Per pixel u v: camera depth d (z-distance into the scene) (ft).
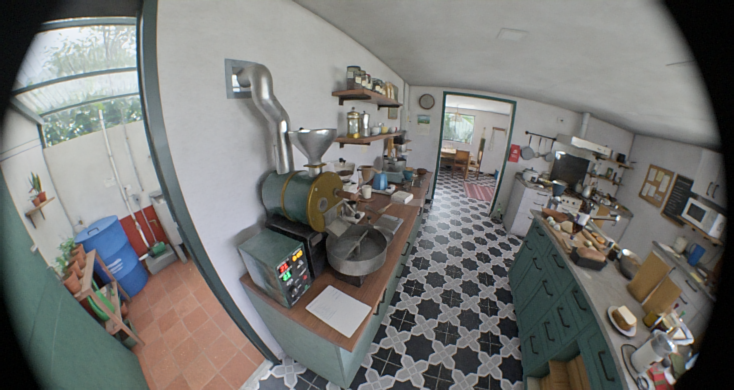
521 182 7.696
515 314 4.393
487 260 6.839
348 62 3.844
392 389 3.103
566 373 1.689
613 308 1.276
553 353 2.061
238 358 3.442
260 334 2.999
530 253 4.413
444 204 11.821
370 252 2.567
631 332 0.828
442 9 2.090
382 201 5.070
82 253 2.199
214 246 2.062
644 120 2.181
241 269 2.521
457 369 3.333
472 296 5.329
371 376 3.407
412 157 11.153
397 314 5.002
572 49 1.716
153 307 3.995
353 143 4.290
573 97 4.067
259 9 1.600
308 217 2.100
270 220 2.579
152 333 3.214
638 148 3.662
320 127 3.611
